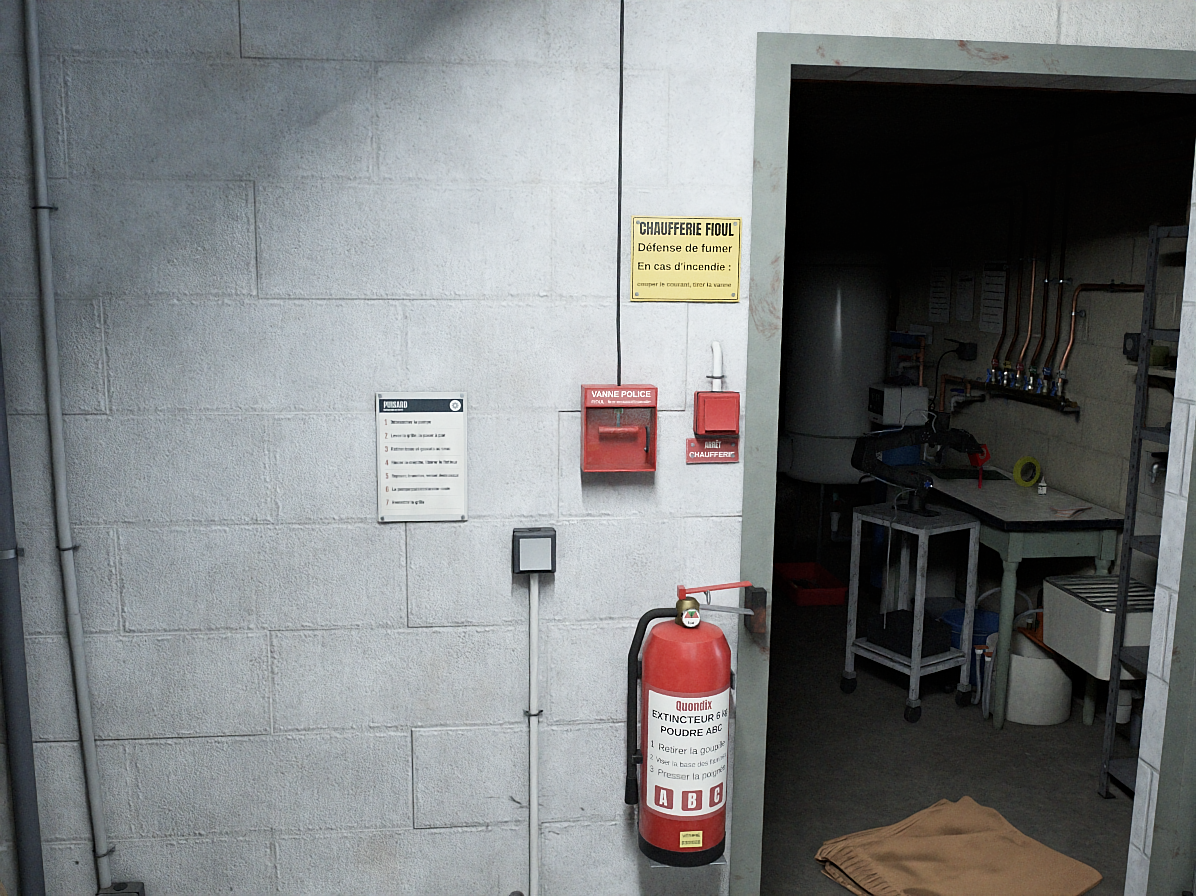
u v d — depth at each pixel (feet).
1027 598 13.744
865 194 20.500
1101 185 13.129
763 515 6.594
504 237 6.178
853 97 12.965
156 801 6.473
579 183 6.185
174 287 6.018
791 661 15.140
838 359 19.017
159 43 5.807
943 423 13.215
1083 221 13.515
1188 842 7.312
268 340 6.123
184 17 5.800
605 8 6.045
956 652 13.478
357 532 6.352
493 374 6.296
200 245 6.000
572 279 6.255
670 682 6.125
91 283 5.962
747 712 6.787
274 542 6.306
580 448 6.432
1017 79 6.594
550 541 6.297
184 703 6.389
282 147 5.964
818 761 12.031
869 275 18.834
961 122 14.956
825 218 20.482
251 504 6.251
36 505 6.119
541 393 6.342
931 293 17.965
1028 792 11.323
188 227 5.977
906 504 13.687
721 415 6.293
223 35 5.836
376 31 5.918
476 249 6.170
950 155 17.229
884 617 13.156
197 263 6.013
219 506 6.233
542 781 6.723
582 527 6.499
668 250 6.270
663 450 6.484
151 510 6.194
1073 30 6.370
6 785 6.357
